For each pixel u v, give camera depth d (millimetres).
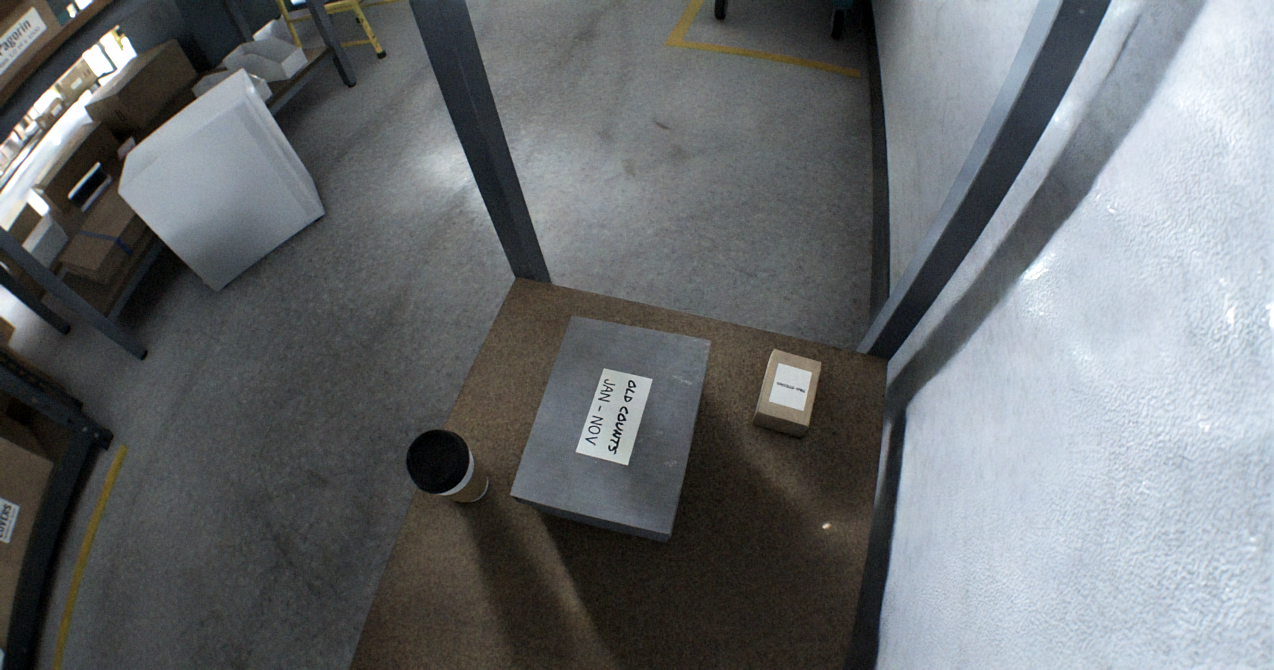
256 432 800
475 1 1663
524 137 1159
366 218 1057
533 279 688
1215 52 124
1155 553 151
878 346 589
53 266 897
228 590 649
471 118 452
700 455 556
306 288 966
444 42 375
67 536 664
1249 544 96
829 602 468
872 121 1134
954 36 565
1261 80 96
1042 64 244
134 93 1116
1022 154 309
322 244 1028
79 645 540
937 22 647
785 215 992
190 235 832
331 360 872
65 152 1037
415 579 494
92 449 780
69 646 532
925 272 457
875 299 844
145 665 553
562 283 930
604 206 1023
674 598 481
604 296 667
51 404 618
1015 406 330
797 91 1220
